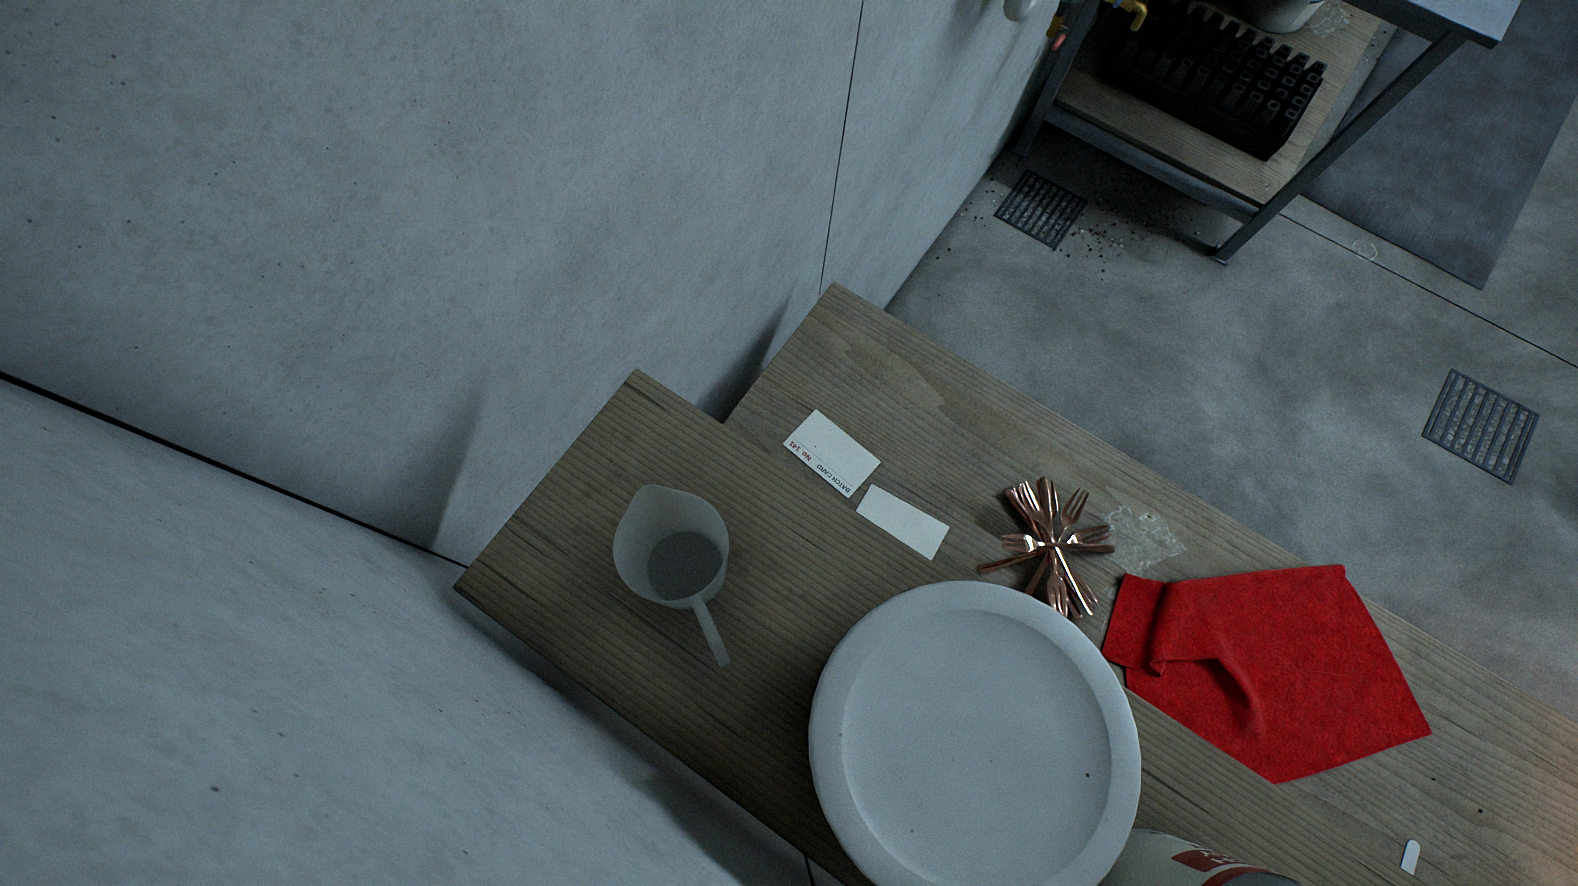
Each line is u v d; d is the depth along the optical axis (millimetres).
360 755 188
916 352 1069
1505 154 2250
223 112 297
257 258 346
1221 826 422
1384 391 2004
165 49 268
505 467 680
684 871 281
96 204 277
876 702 316
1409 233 2158
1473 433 1968
